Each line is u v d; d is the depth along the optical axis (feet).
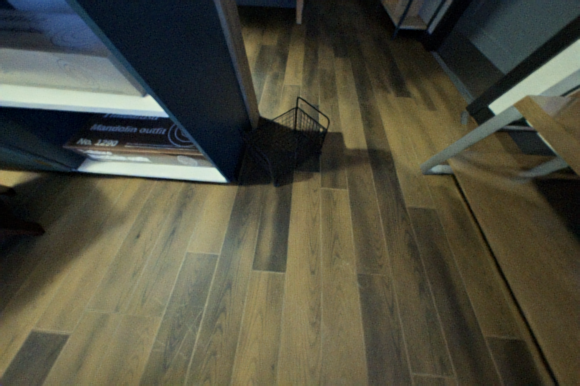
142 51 0.906
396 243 2.231
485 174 2.184
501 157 2.333
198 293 1.914
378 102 3.740
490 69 3.481
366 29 5.750
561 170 2.240
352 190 2.617
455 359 1.682
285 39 5.239
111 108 1.230
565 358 1.318
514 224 1.855
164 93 1.074
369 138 3.183
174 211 2.392
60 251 2.104
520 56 3.018
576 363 1.305
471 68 3.876
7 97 1.258
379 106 3.670
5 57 1.103
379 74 4.324
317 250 2.169
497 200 1.998
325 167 2.827
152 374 1.589
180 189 2.568
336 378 1.600
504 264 1.649
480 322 1.833
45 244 2.141
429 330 1.790
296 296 1.918
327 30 5.644
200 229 2.273
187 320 1.793
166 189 2.563
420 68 4.516
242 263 2.076
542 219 1.890
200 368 1.615
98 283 1.943
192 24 1.287
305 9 6.613
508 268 1.632
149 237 2.208
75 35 1.165
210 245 2.174
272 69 4.344
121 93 1.280
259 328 1.771
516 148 3.128
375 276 2.034
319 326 1.789
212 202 2.472
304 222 2.349
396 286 1.986
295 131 3.066
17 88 1.314
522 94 2.800
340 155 2.962
